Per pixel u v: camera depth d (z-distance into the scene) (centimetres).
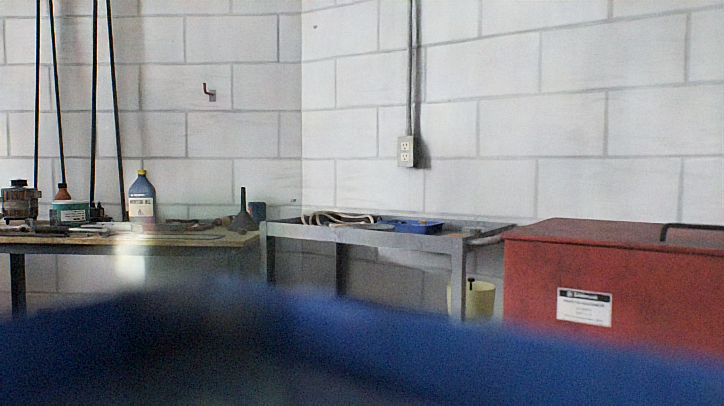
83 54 232.5
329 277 223.6
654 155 155.3
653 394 18.3
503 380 21.2
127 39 230.7
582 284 116.7
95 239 177.5
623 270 112.1
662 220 154.9
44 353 23.5
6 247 182.5
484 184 184.1
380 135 206.2
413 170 199.1
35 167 232.7
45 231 188.2
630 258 111.2
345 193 216.9
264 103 228.3
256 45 226.9
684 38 149.6
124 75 231.9
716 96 146.2
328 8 217.0
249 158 230.7
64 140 235.7
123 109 233.0
